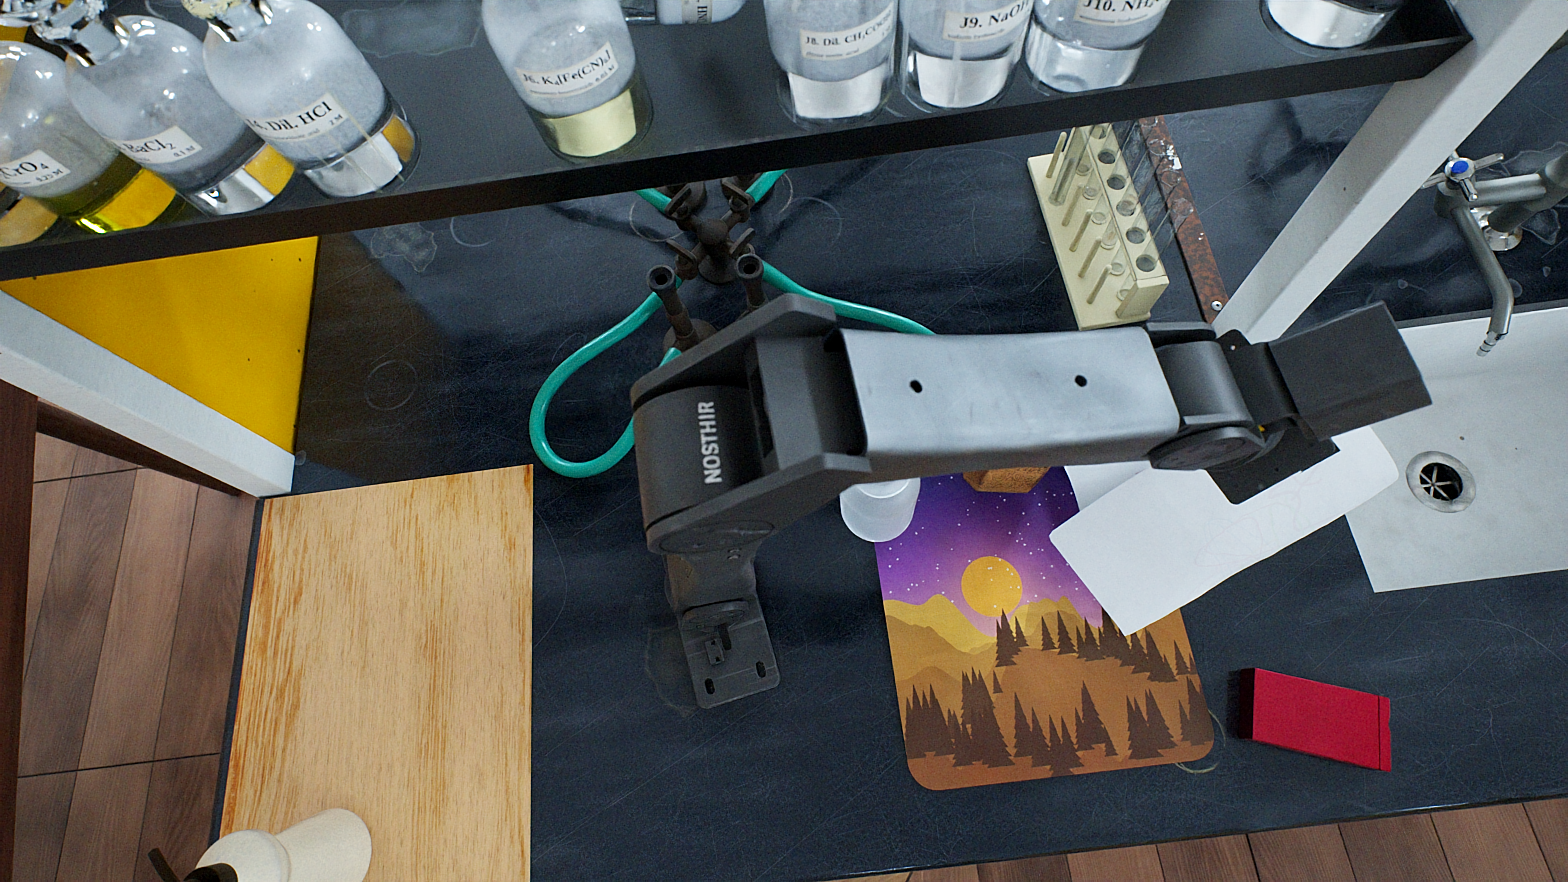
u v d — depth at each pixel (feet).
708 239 2.620
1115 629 2.283
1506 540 2.908
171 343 2.268
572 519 2.538
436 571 2.507
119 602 5.347
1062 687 2.239
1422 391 1.360
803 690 2.299
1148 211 2.774
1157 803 2.126
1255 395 1.447
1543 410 3.066
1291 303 2.205
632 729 2.298
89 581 5.418
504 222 2.973
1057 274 2.714
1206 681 2.223
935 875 4.405
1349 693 2.109
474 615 2.448
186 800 4.859
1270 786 2.120
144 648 5.220
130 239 1.559
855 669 2.308
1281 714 2.104
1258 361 1.454
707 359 1.169
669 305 2.386
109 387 2.022
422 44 1.799
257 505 2.644
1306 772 2.125
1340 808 2.089
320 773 2.317
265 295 2.693
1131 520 2.195
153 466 4.879
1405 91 1.630
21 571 3.721
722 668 2.304
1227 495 1.818
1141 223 2.495
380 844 2.237
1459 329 2.664
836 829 2.164
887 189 2.892
